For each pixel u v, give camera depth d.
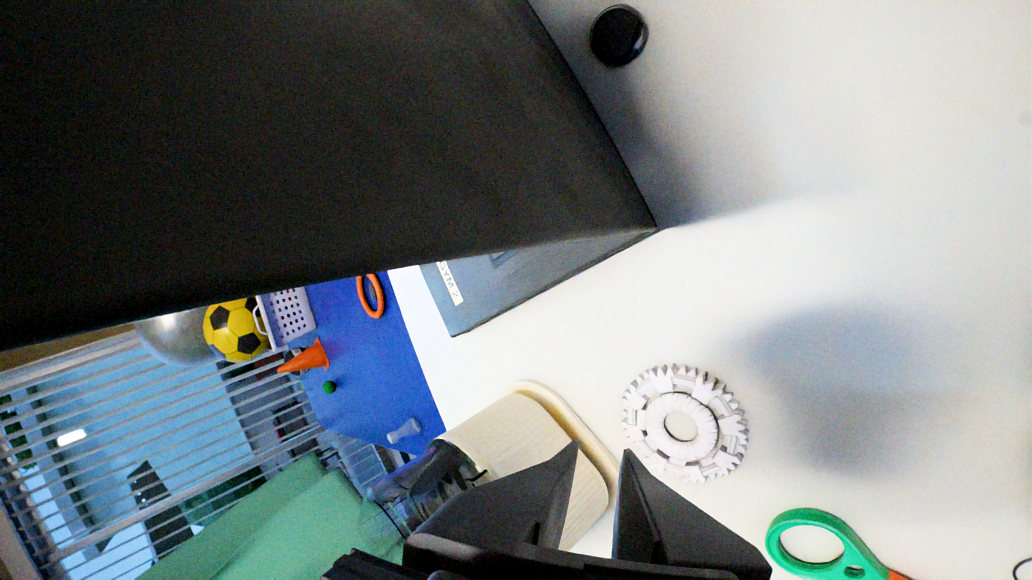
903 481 0.168
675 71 0.194
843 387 0.184
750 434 0.229
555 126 0.136
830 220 0.168
